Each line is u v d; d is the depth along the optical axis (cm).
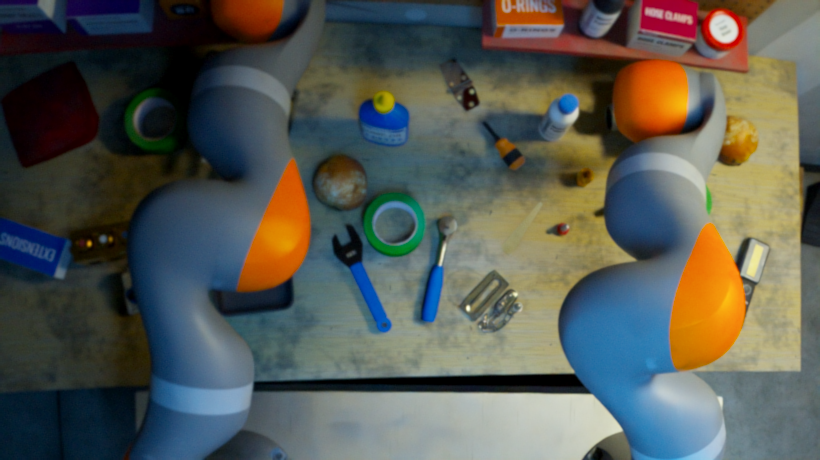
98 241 120.5
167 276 86.0
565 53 126.3
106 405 208.1
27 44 101.1
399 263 143.3
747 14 132.7
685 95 106.6
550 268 151.3
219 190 87.0
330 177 132.7
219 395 93.6
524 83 145.6
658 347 89.2
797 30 144.1
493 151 145.6
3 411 199.0
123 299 129.7
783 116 161.1
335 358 142.0
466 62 142.0
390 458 146.0
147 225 83.5
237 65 90.9
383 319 142.1
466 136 143.9
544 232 150.2
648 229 95.4
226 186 88.2
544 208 149.6
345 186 133.4
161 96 123.3
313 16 99.5
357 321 142.4
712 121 105.3
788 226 164.2
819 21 139.3
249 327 137.0
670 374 102.0
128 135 126.2
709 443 104.1
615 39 127.8
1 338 123.7
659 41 125.0
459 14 135.8
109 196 126.7
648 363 91.4
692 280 88.3
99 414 207.7
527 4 118.3
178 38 108.2
